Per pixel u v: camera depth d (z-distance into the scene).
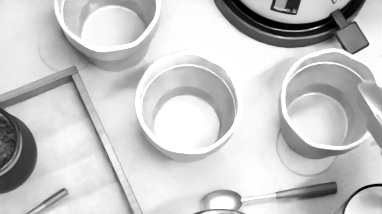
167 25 0.711
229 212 0.539
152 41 0.706
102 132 0.664
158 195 0.679
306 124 0.698
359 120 0.671
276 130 0.699
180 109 0.692
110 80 0.696
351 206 0.576
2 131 0.652
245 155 0.692
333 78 0.673
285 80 0.625
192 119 0.691
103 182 0.673
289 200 0.687
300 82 0.671
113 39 0.700
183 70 0.651
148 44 0.692
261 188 0.688
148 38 0.632
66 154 0.675
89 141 0.679
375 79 0.630
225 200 0.682
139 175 0.681
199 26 0.713
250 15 0.695
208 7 0.717
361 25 0.725
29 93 0.671
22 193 0.665
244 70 0.708
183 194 0.681
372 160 0.700
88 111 0.667
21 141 0.597
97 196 0.670
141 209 0.676
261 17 0.687
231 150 0.692
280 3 0.652
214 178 0.686
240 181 0.687
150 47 0.705
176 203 0.679
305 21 0.683
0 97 0.663
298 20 0.679
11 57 0.693
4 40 0.696
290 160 0.695
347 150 0.626
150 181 0.681
